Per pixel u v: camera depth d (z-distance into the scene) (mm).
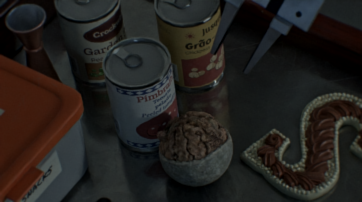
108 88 1129
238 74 1244
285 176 1121
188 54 1187
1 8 1256
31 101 1095
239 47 1273
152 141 1168
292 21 1007
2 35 1266
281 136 1162
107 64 1128
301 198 1114
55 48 1302
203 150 1087
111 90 1124
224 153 1097
